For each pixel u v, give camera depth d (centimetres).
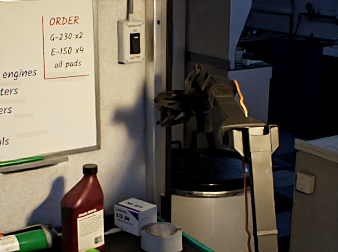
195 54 484.9
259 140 132.3
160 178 200.8
